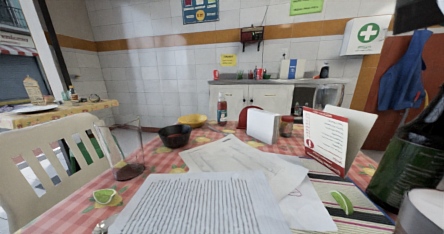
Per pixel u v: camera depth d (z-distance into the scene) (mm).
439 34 1349
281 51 1677
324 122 306
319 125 322
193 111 2187
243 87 1514
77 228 219
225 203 251
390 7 1369
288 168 332
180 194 276
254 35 1604
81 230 216
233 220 221
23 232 215
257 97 1510
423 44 1296
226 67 1881
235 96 1560
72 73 1951
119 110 2513
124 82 2314
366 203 247
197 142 491
